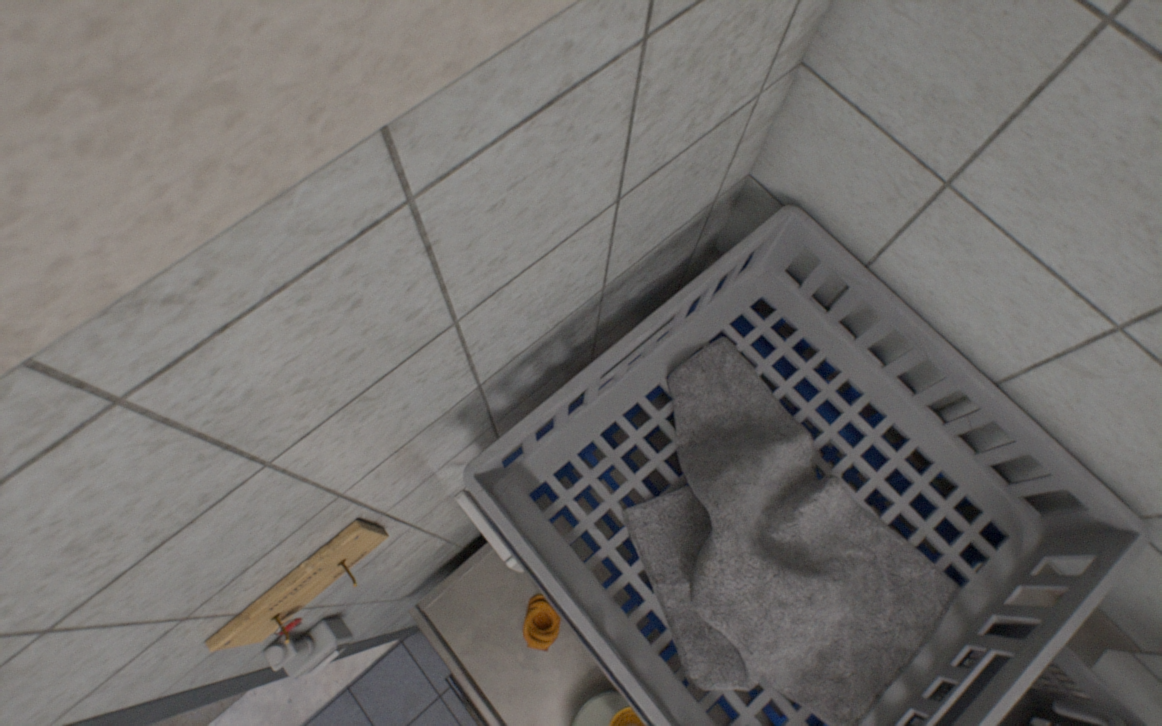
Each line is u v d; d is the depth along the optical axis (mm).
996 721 477
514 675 1204
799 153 587
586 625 495
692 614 582
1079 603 504
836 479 586
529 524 611
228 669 749
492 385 614
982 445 641
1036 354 519
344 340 362
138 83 181
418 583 1259
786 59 493
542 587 693
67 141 179
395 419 508
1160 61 337
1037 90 393
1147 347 441
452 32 245
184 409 309
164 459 329
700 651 566
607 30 309
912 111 470
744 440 612
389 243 320
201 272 249
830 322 672
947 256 528
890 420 645
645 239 594
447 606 1241
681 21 348
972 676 532
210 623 578
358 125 249
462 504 870
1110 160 386
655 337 624
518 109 308
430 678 2009
